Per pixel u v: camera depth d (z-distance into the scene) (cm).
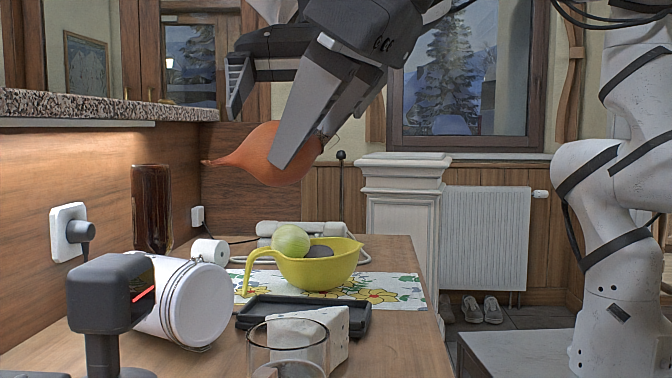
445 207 301.3
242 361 66.9
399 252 125.4
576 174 85.4
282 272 93.5
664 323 84.1
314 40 29.7
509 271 303.6
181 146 131.7
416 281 101.6
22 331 72.5
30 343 71.8
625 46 79.2
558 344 99.7
